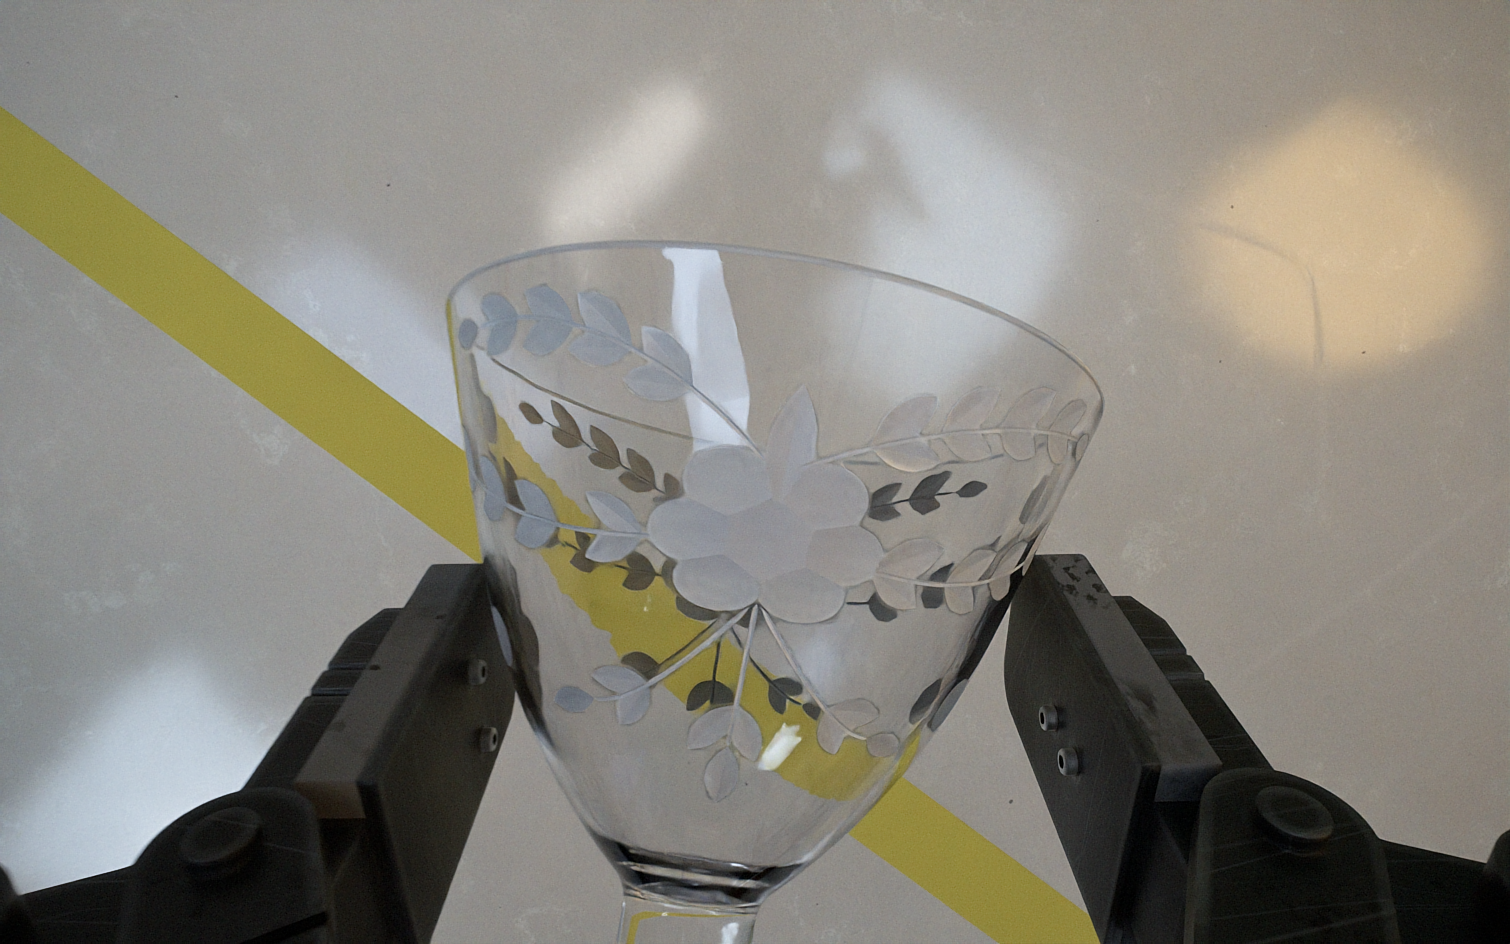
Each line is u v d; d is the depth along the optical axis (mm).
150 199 301
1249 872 62
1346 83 318
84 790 313
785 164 310
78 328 303
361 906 72
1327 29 316
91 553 308
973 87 312
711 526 75
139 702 312
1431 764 337
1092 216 317
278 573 312
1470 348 327
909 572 78
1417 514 330
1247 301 321
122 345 304
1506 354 327
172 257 302
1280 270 321
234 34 299
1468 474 330
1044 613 97
